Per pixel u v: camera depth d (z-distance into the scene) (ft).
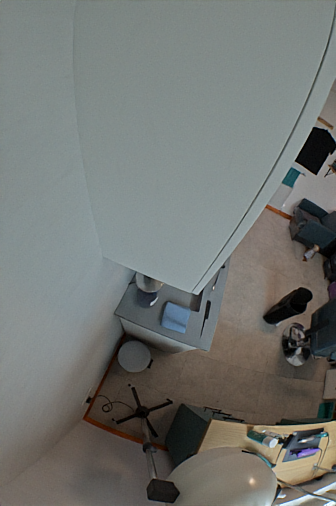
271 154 0.509
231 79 0.373
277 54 0.246
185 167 0.691
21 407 0.832
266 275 7.213
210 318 2.988
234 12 0.180
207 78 0.397
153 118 0.569
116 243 1.352
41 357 1.058
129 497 0.995
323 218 7.913
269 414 3.975
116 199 0.985
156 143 0.650
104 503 0.722
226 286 6.699
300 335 5.596
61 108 0.539
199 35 0.283
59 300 1.135
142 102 0.529
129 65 0.420
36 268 0.814
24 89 0.342
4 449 0.521
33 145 0.518
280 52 0.236
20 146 0.466
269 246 8.223
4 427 0.598
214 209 0.797
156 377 4.669
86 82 0.499
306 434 1.608
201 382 4.678
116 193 0.948
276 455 1.458
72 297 1.315
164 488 0.763
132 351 4.042
